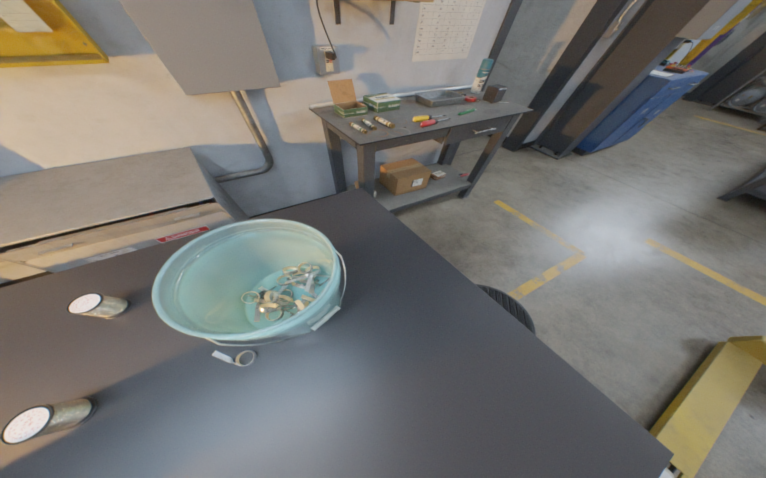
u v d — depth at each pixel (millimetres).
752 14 3765
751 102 3925
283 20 884
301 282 642
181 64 780
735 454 1002
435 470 434
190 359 533
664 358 1254
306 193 1736
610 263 1679
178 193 858
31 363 512
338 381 520
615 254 1740
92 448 429
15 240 682
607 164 2659
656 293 1529
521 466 444
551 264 1643
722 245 1868
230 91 905
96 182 874
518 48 2239
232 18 745
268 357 545
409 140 1124
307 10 891
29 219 737
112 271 671
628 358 1244
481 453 453
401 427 473
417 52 1225
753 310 1483
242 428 459
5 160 856
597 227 1931
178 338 562
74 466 413
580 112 2373
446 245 1709
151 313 598
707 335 1355
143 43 774
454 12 1142
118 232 824
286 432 458
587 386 541
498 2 1200
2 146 823
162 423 457
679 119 3803
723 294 1552
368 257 754
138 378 504
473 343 591
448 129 1189
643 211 2109
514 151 2741
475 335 605
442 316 635
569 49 1885
